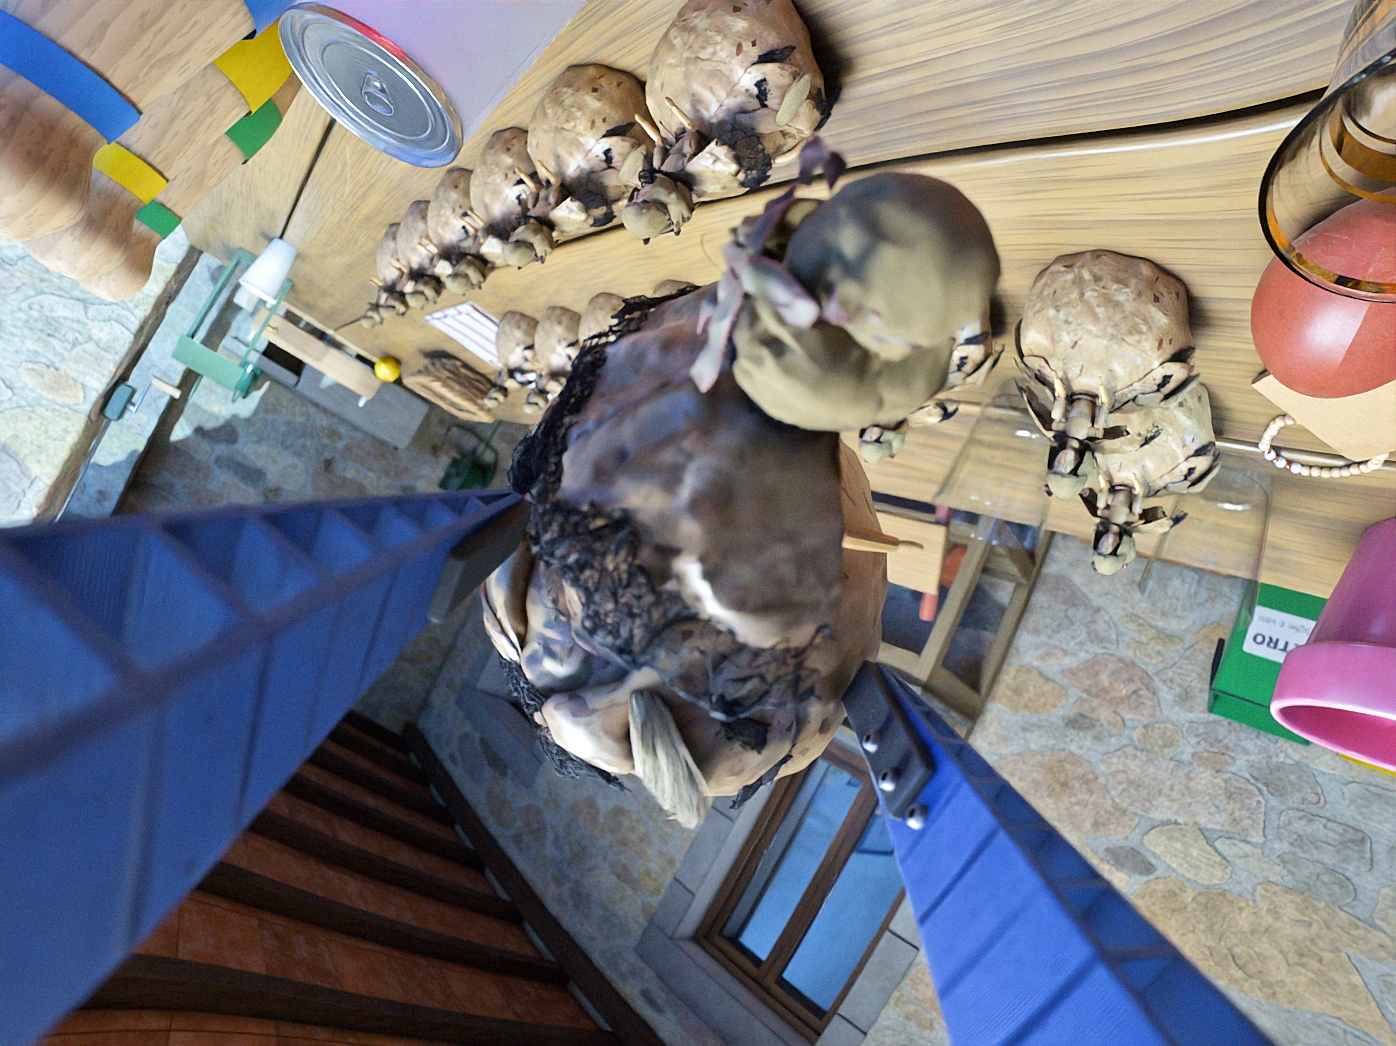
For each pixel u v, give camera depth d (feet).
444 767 15.548
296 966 6.169
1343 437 0.828
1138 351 0.814
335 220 2.246
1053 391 0.983
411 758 16.821
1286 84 0.507
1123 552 1.038
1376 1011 4.403
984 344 1.079
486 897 11.078
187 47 0.658
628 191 1.081
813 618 0.231
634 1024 8.815
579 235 1.612
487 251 1.284
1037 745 7.398
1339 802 5.044
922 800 0.244
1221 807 5.702
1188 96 0.560
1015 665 8.031
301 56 0.643
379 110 0.703
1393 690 0.792
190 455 12.332
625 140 0.963
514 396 3.990
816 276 0.179
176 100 0.842
